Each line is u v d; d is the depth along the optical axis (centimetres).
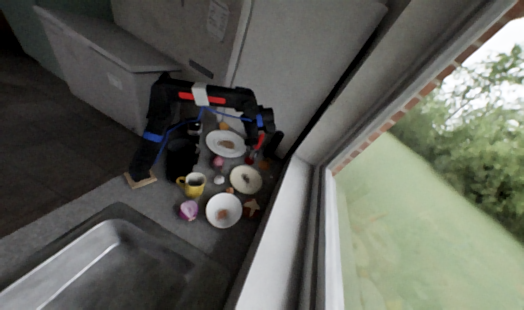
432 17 50.3
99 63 131.7
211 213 61.8
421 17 51.1
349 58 70.8
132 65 124.5
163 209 56.9
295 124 96.5
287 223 57.2
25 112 138.9
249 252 54.9
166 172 67.5
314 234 52.7
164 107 39.4
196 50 161.8
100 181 127.2
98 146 146.3
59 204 107.1
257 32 77.2
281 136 94.7
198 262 50.4
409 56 56.8
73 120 153.2
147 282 53.3
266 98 93.8
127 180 58.0
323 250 46.0
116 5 164.5
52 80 175.0
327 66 75.1
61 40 132.0
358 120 73.2
